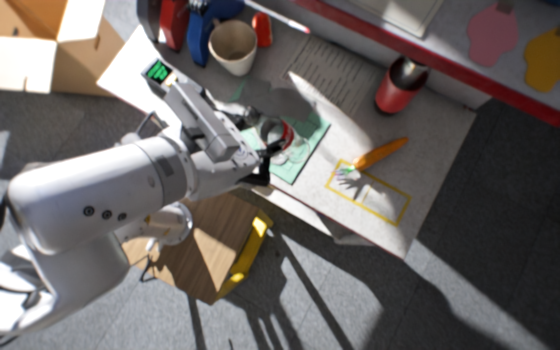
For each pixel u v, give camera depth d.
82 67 1.439
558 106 0.338
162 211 0.706
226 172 0.345
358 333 1.433
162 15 0.677
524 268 1.464
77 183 0.241
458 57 0.355
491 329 1.414
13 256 0.498
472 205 1.535
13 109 1.749
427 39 0.362
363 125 0.700
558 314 1.416
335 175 0.652
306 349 1.428
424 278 1.472
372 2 0.374
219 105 0.725
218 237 0.853
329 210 0.663
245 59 0.649
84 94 1.752
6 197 0.265
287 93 0.720
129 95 0.739
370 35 0.383
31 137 1.708
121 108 1.724
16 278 0.362
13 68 1.260
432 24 0.366
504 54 0.354
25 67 1.257
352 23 0.381
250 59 0.667
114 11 1.862
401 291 1.464
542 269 1.460
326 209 0.663
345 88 0.720
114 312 1.496
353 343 1.425
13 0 1.476
